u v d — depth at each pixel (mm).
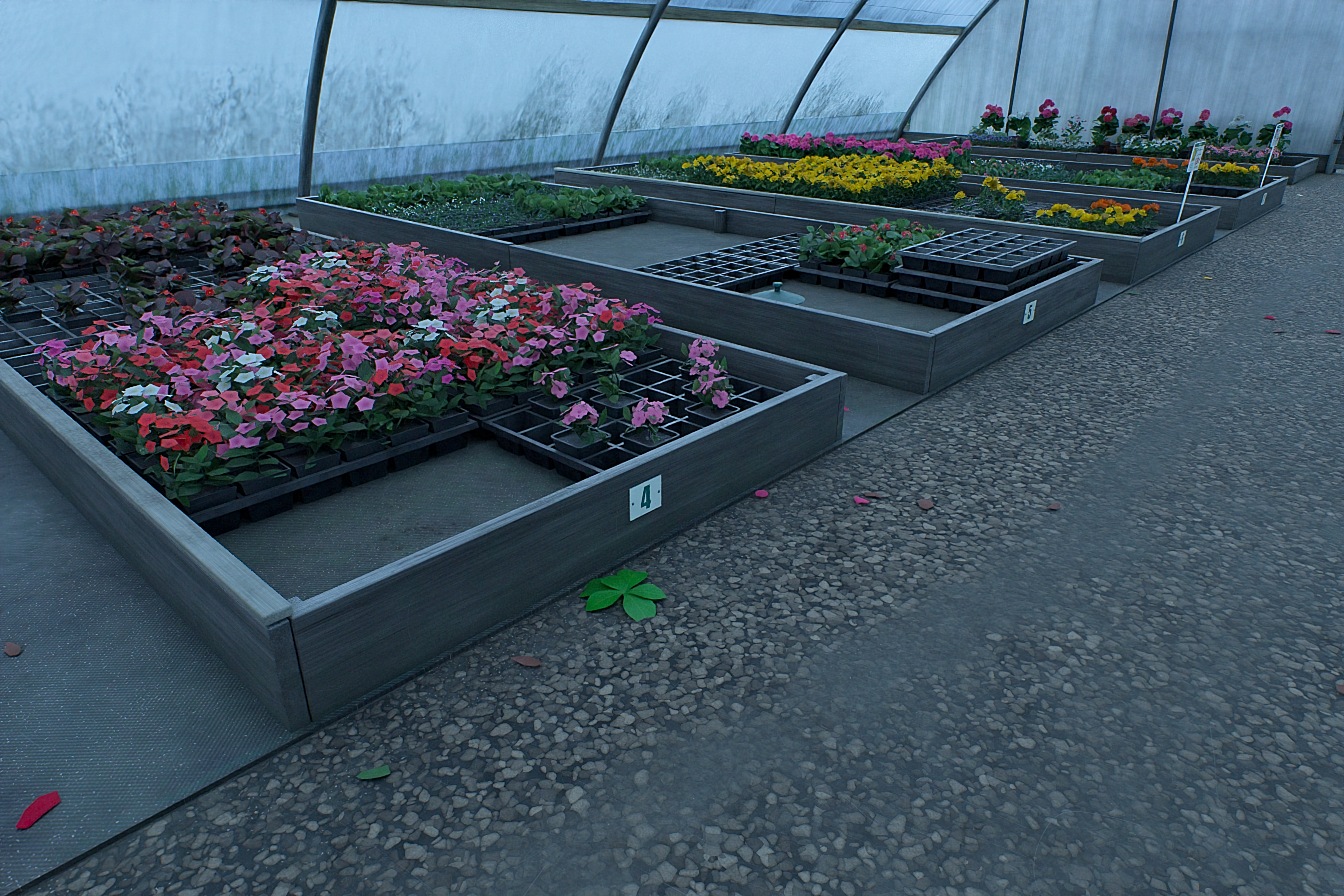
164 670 1092
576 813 894
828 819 888
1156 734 1003
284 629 947
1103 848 857
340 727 1008
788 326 2219
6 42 3060
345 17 3806
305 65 3875
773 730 1006
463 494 1452
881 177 3916
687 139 6212
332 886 813
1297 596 1266
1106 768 954
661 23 5115
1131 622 1205
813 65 6554
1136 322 2613
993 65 7617
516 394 1683
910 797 915
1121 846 859
